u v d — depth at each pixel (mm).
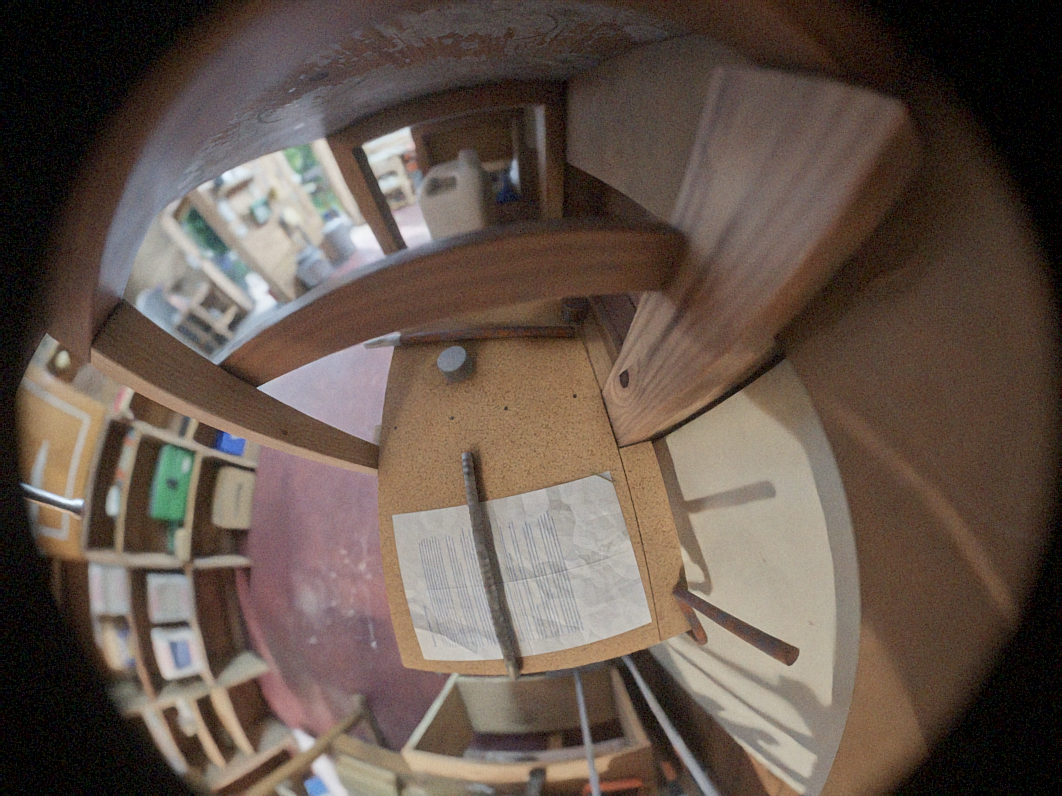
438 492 293
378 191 312
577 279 129
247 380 113
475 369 378
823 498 109
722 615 126
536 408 344
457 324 427
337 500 741
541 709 357
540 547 260
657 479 293
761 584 158
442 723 236
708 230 85
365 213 323
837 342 58
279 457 816
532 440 323
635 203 322
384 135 198
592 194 434
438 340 401
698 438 293
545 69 117
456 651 191
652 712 315
